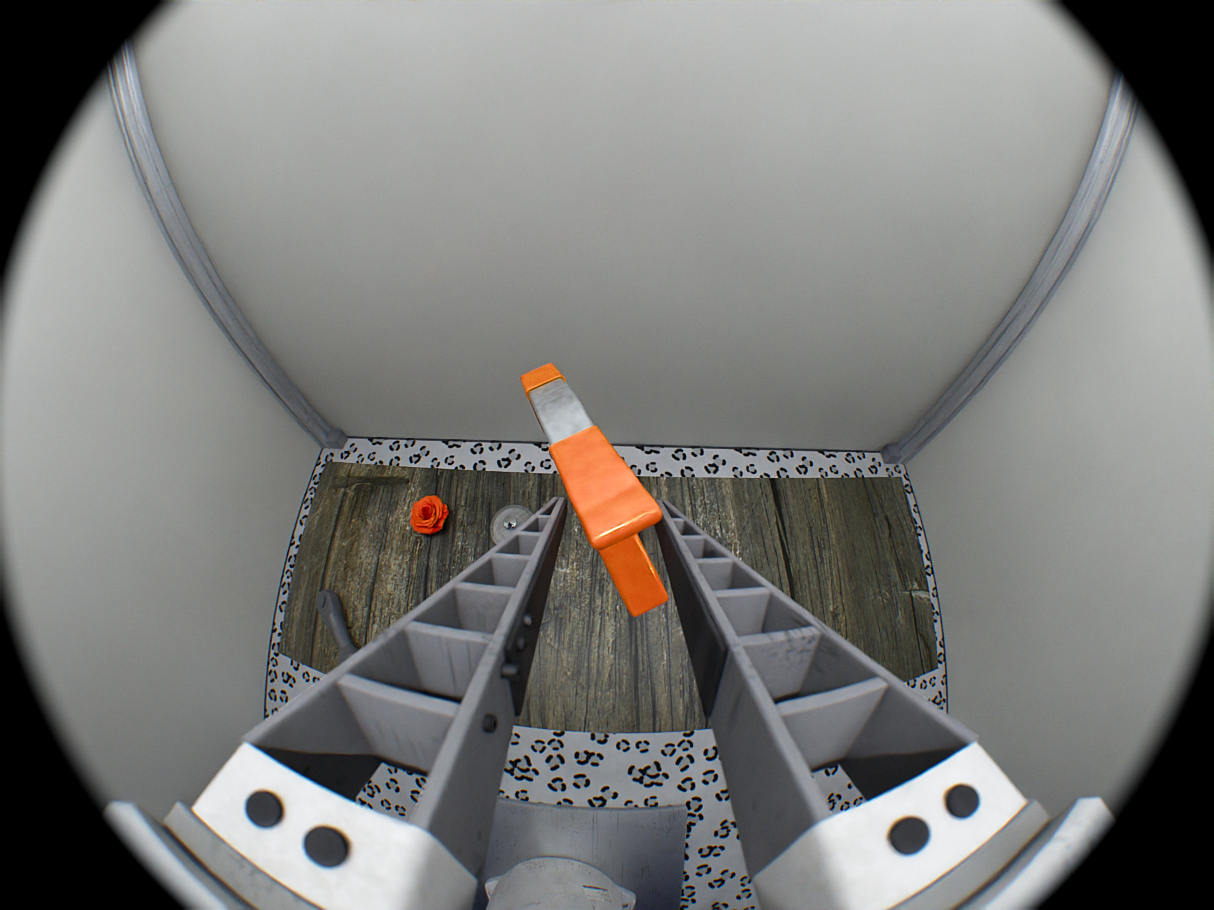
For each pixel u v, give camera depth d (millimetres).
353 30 98
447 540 485
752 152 214
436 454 561
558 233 289
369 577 446
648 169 237
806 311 344
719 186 244
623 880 223
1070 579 168
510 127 203
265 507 408
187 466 254
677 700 378
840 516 508
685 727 358
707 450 571
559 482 539
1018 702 183
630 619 436
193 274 212
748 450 572
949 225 216
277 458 442
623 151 224
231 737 205
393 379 450
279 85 110
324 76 124
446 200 253
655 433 549
